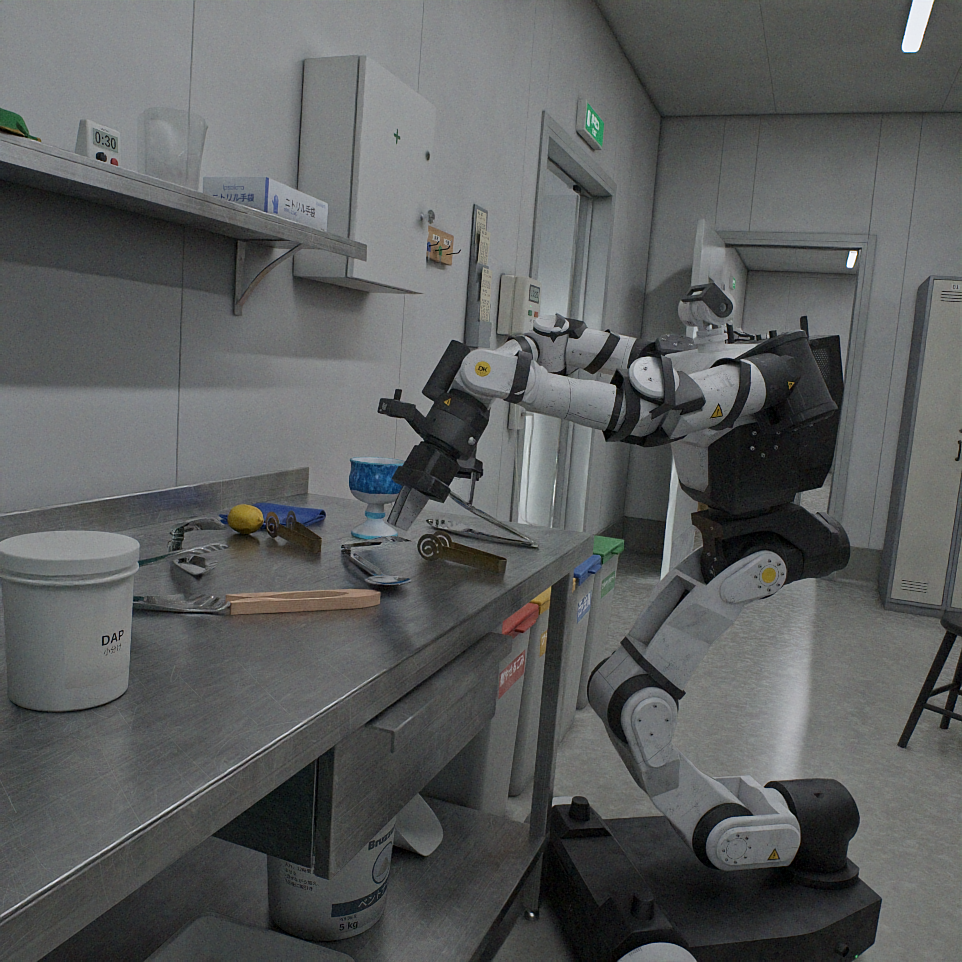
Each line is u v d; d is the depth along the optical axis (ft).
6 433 4.230
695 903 5.520
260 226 4.723
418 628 3.473
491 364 4.179
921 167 16.530
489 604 3.954
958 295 14.767
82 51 4.360
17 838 1.802
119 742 2.283
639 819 6.547
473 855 5.692
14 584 2.380
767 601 15.760
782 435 5.101
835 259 35.956
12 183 4.084
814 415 4.498
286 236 4.960
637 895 5.131
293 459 6.672
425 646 3.306
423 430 4.203
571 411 4.285
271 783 2.378
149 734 2.346
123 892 1.858
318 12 6.251
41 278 4.312
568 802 6.535
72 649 2.412
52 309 4.399
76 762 2.154
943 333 14.913
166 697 2.602
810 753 9.272
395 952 4.681
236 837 2.961
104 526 4.680
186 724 2.428
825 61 14.308
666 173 18.305
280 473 6.213
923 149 16.485
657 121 17.923
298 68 6.112
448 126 8.543
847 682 11.642
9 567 2.362
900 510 15.447
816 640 13.513
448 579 4.294
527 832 6.028
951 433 15.022
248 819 2.934
